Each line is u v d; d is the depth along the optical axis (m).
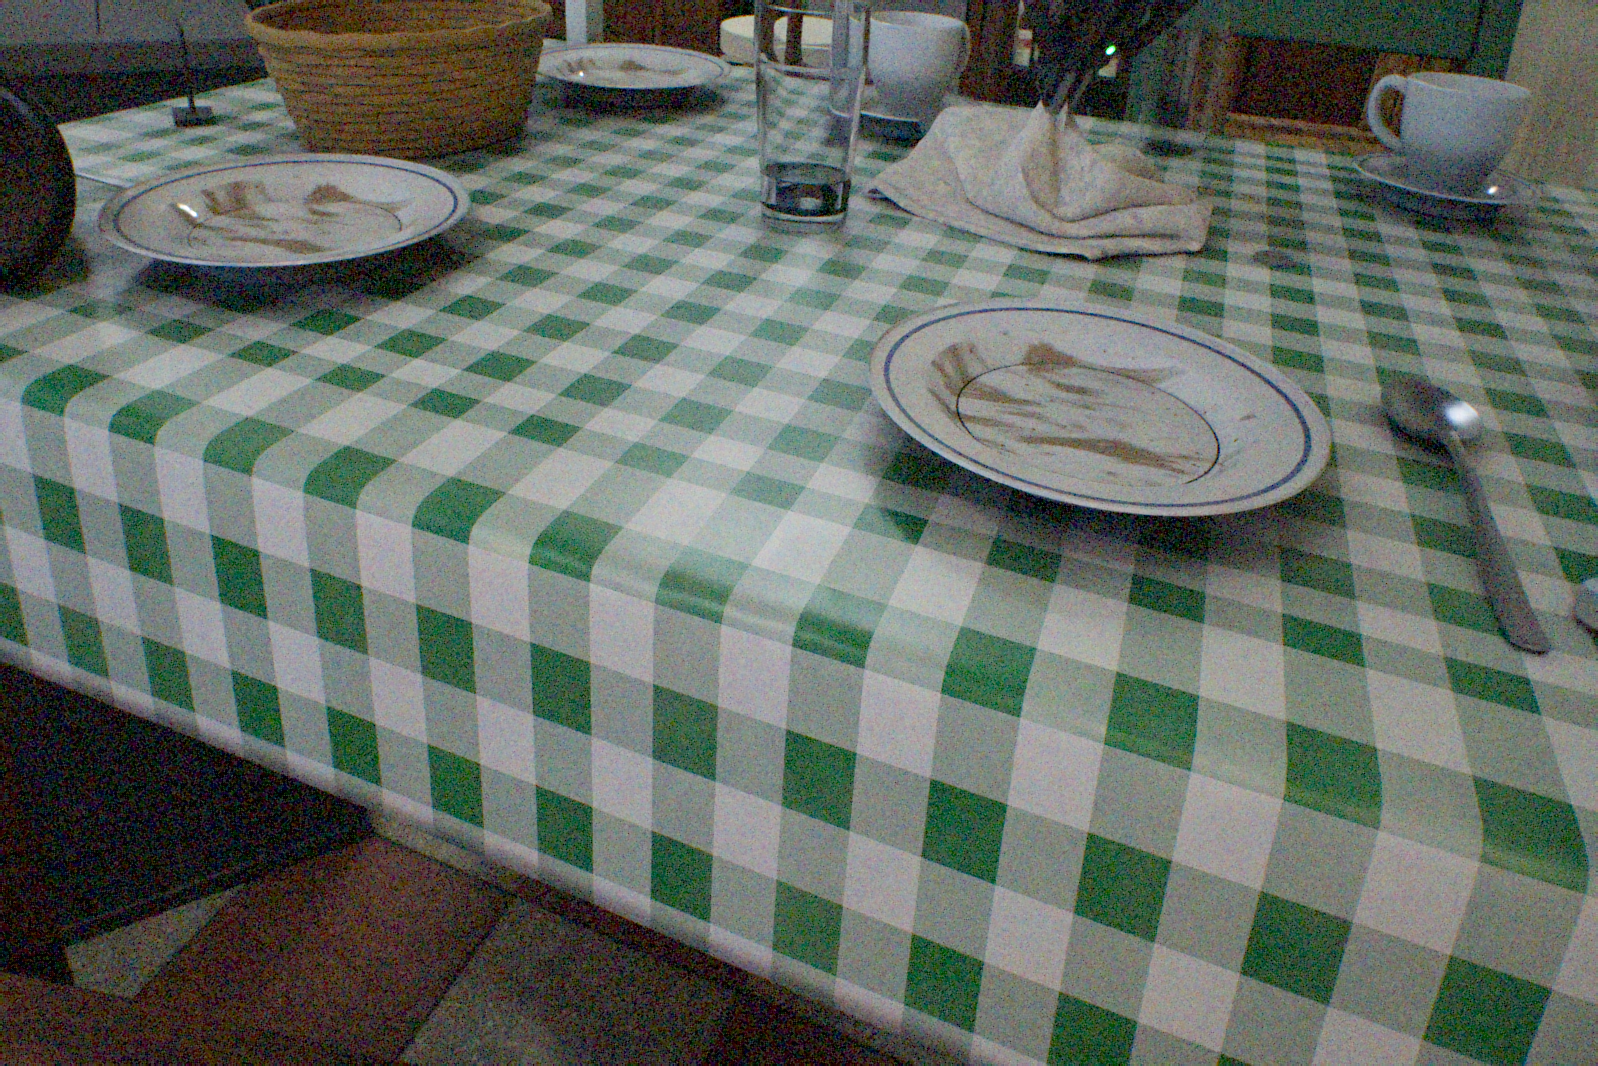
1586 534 0.426
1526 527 0.428
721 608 0.359
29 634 0.500
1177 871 0.324
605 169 0.779
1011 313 0.531
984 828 0.344
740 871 0.387
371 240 0.599
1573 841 0.290
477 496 0.402
